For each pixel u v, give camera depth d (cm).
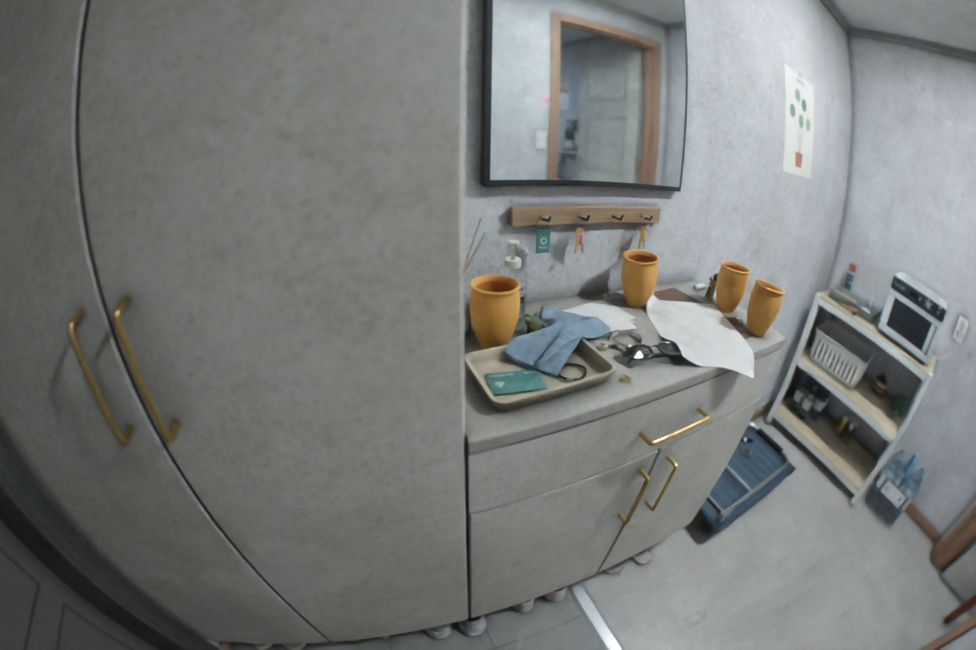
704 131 82.3
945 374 73.2
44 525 24.5
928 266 81.7
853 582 70.6
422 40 27.6
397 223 35.0
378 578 61.6
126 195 23.4
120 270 26.0
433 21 26.9
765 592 87.1
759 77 79.2
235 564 48.9
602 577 109.7
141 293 28.0
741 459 134.9
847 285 132.8
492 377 62.3
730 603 88.4
